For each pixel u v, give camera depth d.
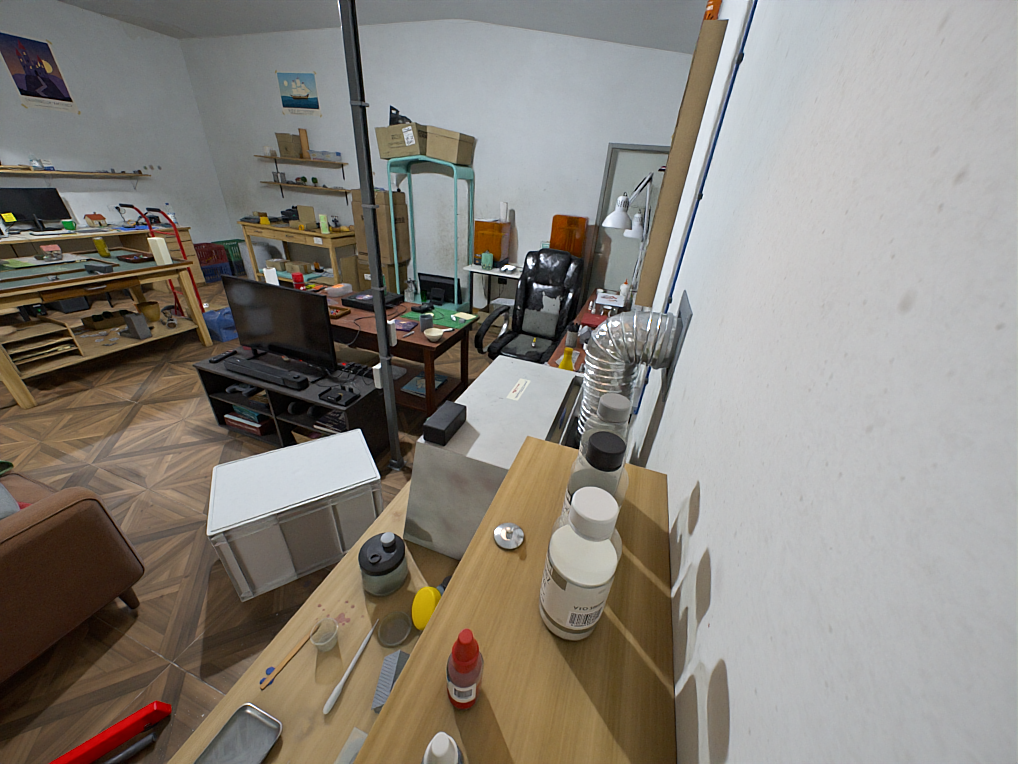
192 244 4.668
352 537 1.652
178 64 4.598
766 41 0.511
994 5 0.129
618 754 0.243
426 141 3.823
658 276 1.613
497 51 3.507
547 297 2.936
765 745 0.157
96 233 3.835
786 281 0.250
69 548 1.162
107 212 4.295
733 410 0.294
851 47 0.235
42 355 2.474
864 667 0.118
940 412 0.112
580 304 4.318
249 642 1.361
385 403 2.006
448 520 0.799
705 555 0.280
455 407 0.765
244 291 2.043
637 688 0.276
